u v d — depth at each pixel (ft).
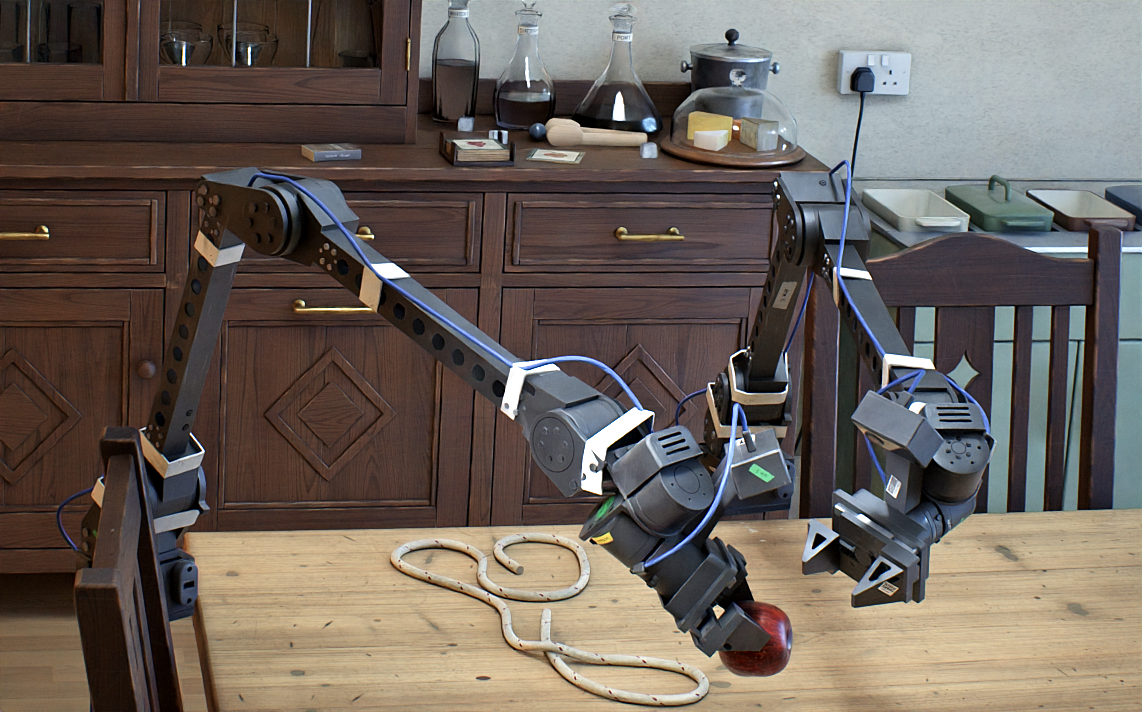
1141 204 15.687
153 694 7.801
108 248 13.835
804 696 8.092
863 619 8.770
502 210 14.241
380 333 14.287
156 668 8.097
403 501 14.511
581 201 14.323
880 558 6.963
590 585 8.968
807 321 9.969
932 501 7.164
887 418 6.949
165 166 13.703
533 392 6.957
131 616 7.403
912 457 6.924
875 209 15.591
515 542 9.341
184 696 13.559
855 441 10.016
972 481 7.055
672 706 7.967
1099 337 10.157
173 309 13.975
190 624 14.552
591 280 14.441
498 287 14.333
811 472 9.925
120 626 6.740
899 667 8.362
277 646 8.276
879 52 16.104
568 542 9.311
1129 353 15.171
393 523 14.514
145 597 8.042
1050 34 16.423
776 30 16.033
